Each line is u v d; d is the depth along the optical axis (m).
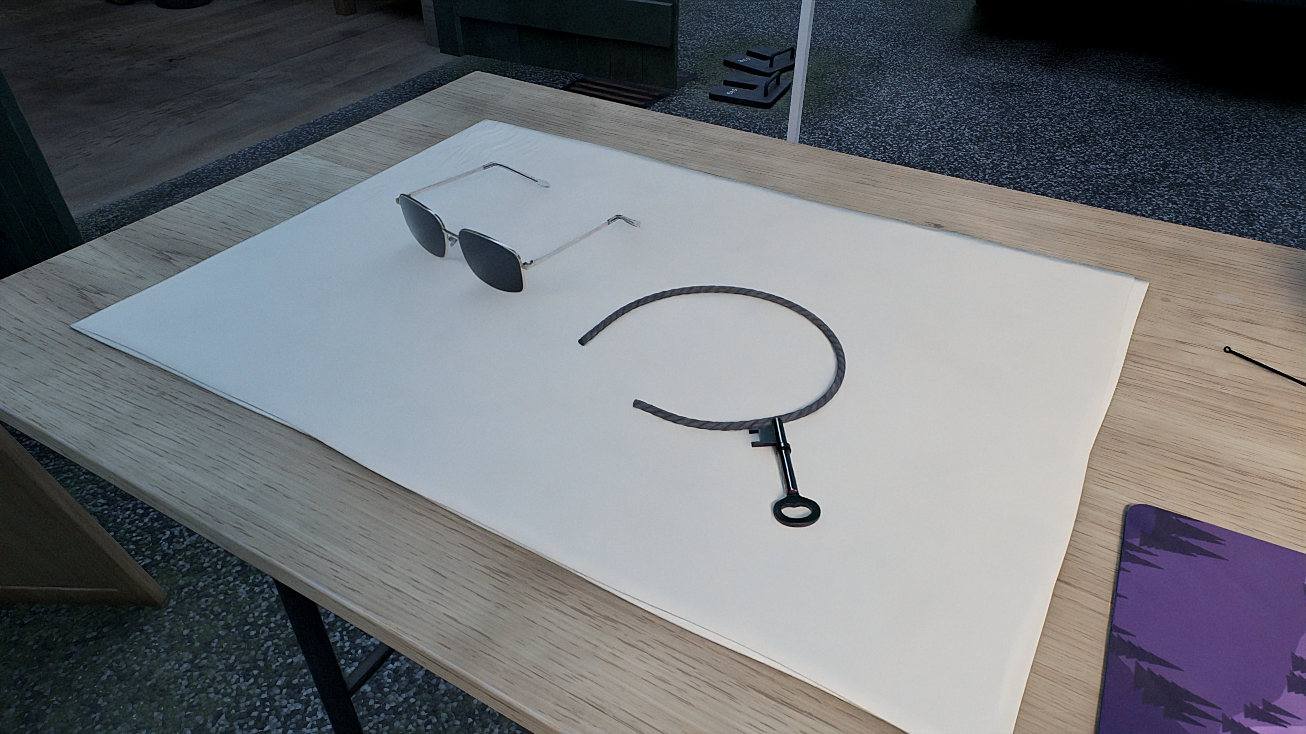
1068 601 0.404
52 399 0.521
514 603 0.403
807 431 0.493
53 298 0.607
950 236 0.667
